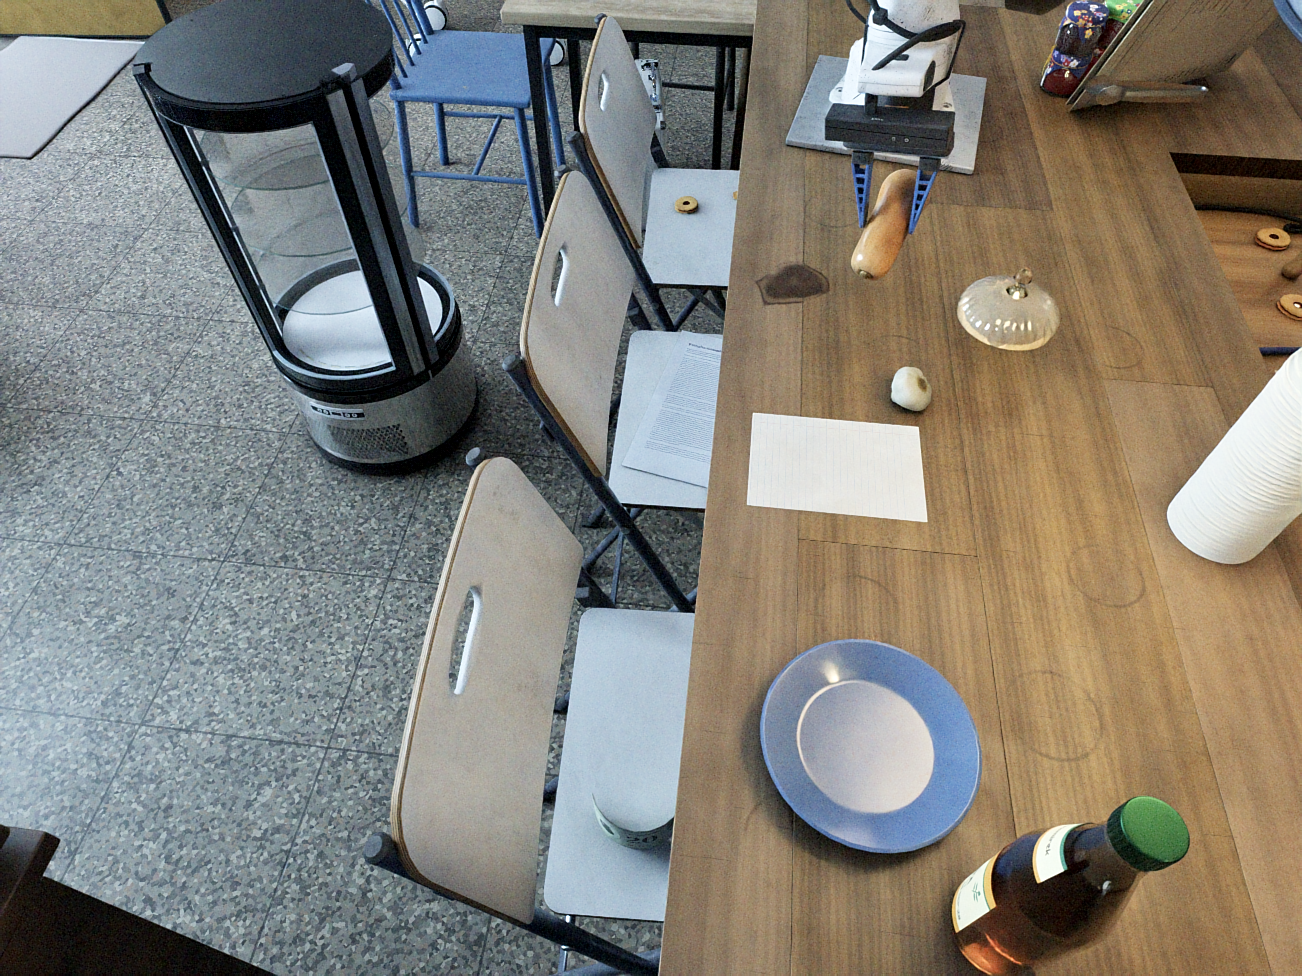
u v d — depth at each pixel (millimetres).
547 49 2548
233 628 1871
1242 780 679
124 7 3473
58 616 1892
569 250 1113
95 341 2440
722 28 2021
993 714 714
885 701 714
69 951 887
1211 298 1036
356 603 1907
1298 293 1169
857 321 1014
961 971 598
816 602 780
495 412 2261
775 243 1108
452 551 775
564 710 1740
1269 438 700
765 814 665
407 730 672
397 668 1810
